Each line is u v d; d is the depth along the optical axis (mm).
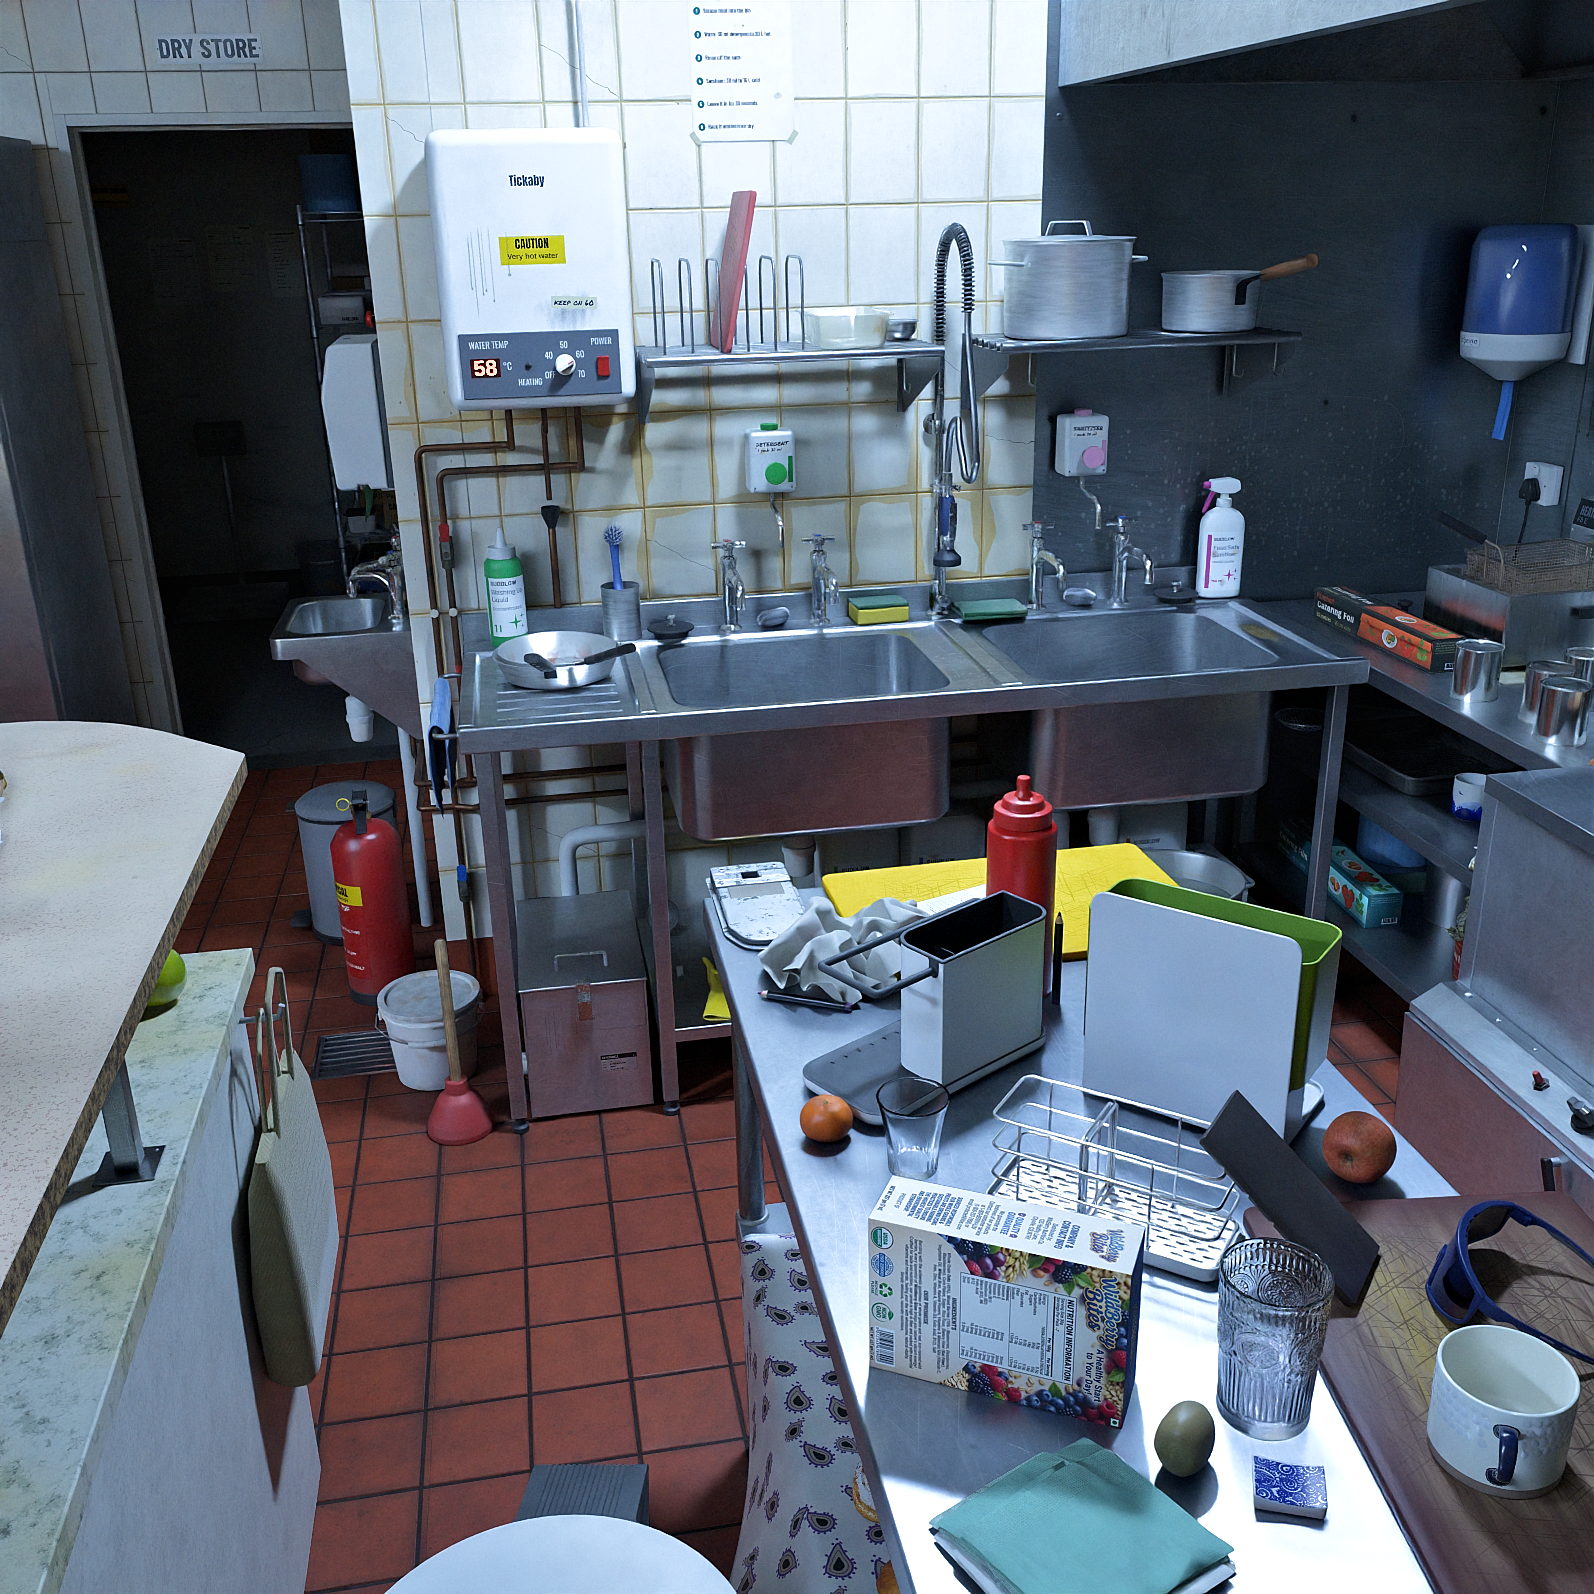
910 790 3092
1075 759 3135
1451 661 3128
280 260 7240
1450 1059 2464
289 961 3913
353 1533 2212
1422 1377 1183
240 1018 1946
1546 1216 1365
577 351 2954
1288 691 3833
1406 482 3697
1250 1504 1087
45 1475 1190
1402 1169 1455
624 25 3049
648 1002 3671
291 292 7295
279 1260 1899
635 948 3250
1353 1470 1114
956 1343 1185
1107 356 3458
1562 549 3300
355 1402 2456
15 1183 1000
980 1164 1477
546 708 2962
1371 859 3755
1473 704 2938
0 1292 902
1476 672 2927
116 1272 1417
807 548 3483
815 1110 1507
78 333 4711
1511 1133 2323
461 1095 3136
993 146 3257
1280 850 3825
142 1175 1555
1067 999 1778
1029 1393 1175
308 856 3931
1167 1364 1219
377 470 3293
